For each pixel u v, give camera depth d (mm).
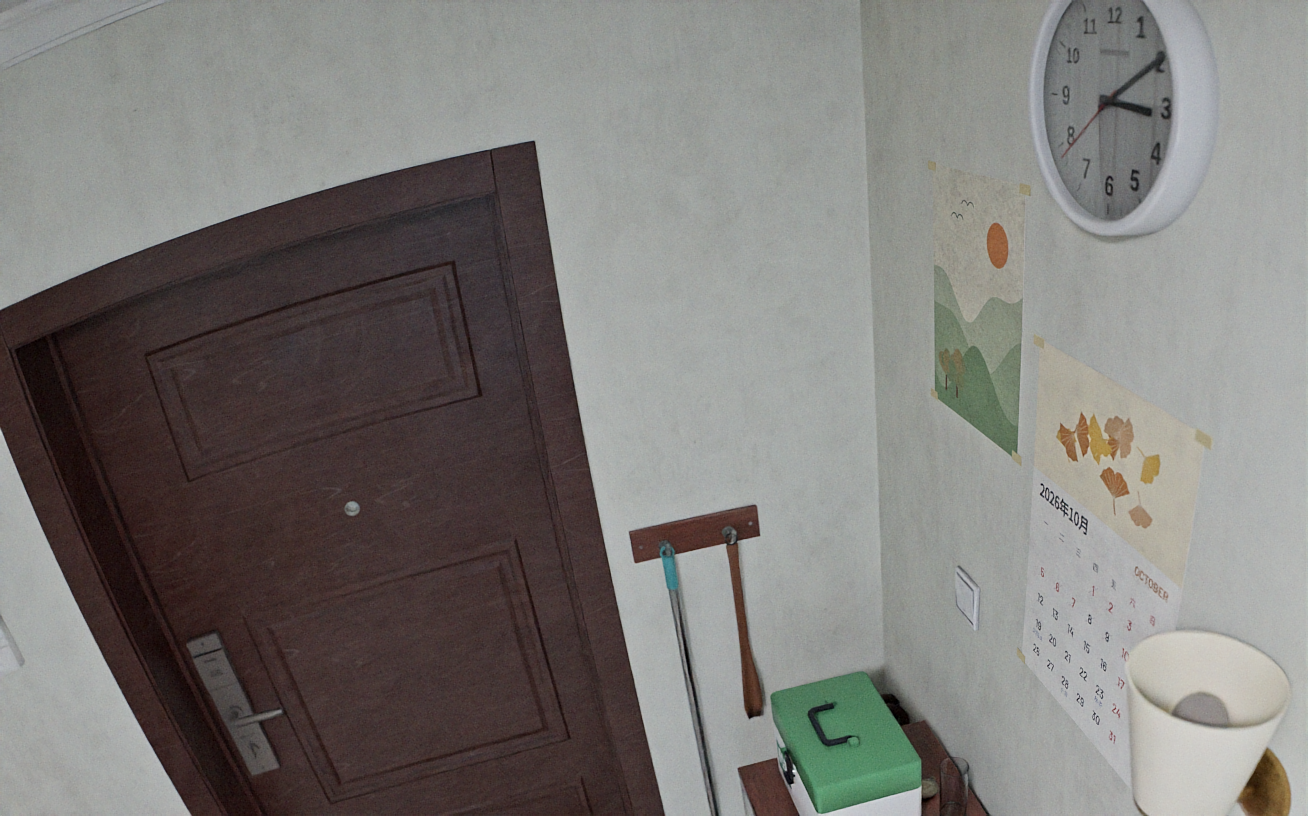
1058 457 1238
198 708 1852
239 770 2003
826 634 2178
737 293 1617
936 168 1289
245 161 1152
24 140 947
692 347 1657
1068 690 1406
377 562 1861
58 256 1099
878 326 1715
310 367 1553
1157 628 1130
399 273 1513
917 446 1708
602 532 1836
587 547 1832
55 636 1497
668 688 2126
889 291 1614
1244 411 861
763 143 1447
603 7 1204
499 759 2285
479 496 1858
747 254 1575
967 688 1805
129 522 1579
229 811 1917
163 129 1055
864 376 1807
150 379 1431
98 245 1123
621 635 1986
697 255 1547
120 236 1132
